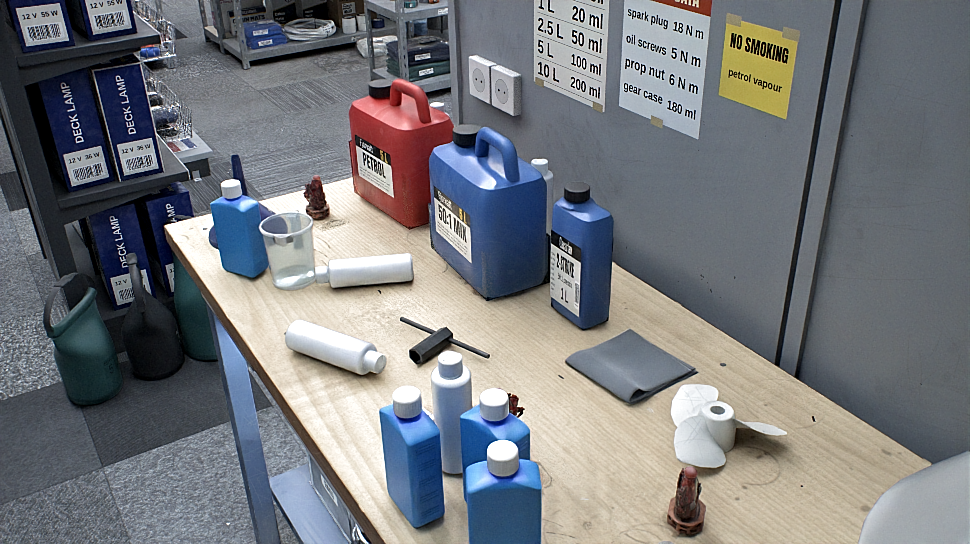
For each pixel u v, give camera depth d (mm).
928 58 1036
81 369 2680
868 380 1247
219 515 2335
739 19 1261
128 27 2642
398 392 1017
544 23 1666
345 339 1337
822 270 1262
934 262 1105
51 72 2542
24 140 2566
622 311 1479
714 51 1320
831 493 1104
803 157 1221
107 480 2462
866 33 1096
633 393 1276
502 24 1792
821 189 1210
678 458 1124
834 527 1055
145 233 3025
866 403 1262
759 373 1321
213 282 1597
